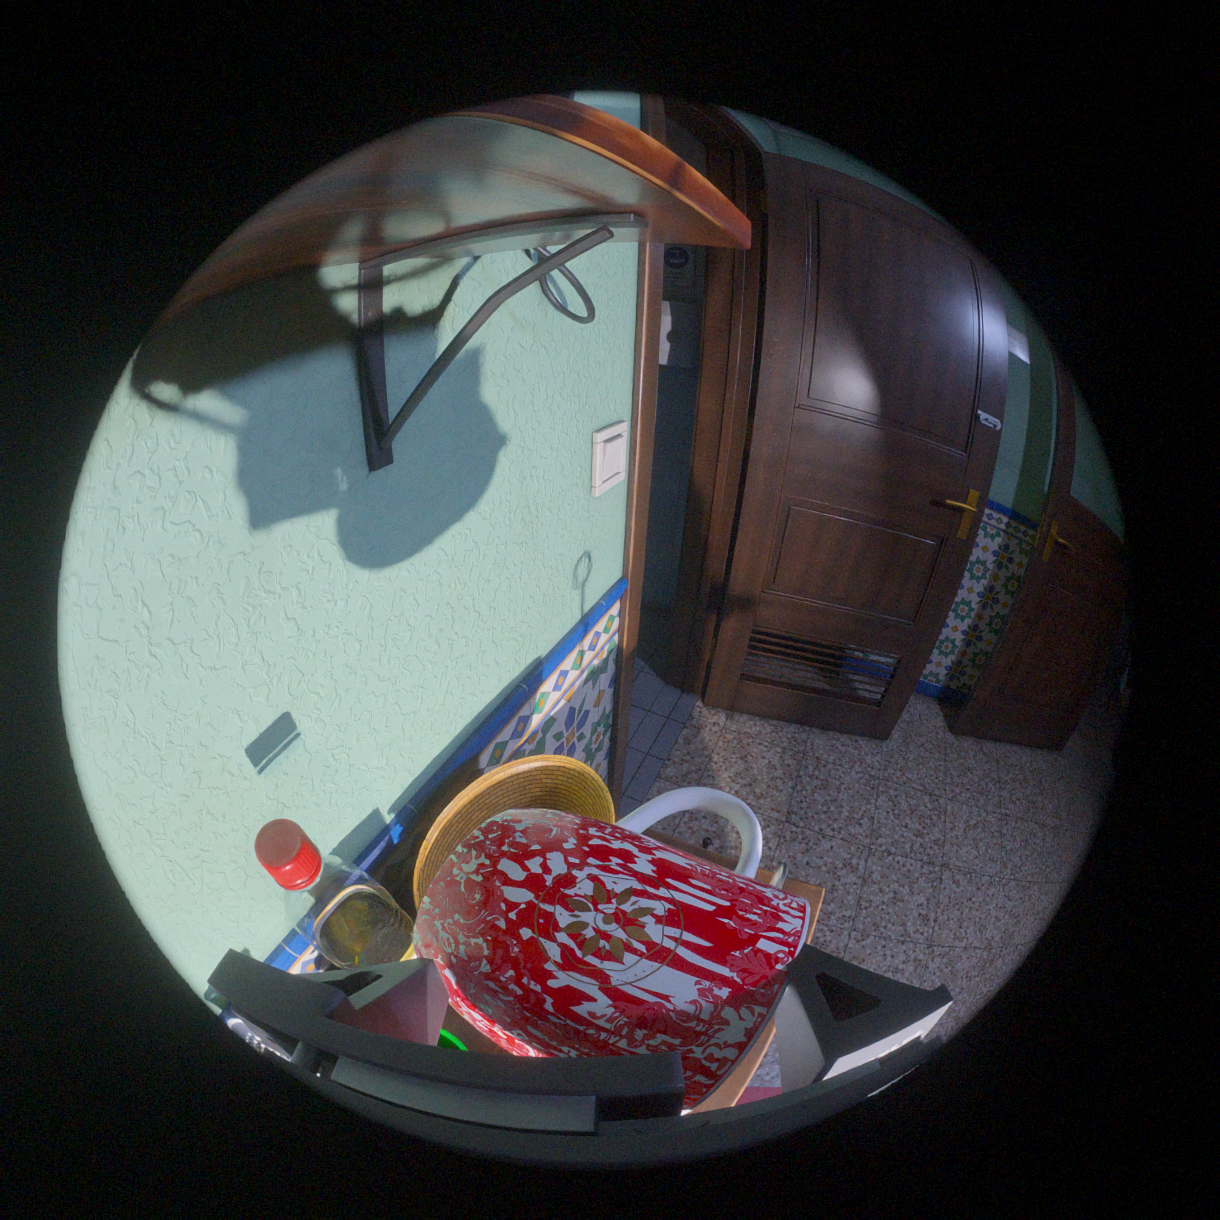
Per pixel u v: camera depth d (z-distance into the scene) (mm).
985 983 786
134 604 163
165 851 189
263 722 269
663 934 97
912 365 1034
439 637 426
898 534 1337
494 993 94
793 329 1106
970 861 1266
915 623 1474
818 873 1342
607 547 704
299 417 232
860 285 954
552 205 138
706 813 1554
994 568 1555
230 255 74
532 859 116
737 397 1332
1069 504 1063
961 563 1294
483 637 490
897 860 1338
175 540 181
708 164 897
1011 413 1196
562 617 641
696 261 1510
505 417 410
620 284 494
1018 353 1010
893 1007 61
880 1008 63
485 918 104
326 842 345
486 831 129
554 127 56
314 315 207
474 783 442
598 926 99
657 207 136
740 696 1874
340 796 354
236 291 147
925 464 1180
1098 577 1108
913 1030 54
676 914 102
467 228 171
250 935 262
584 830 130
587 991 89
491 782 454
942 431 1105
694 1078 72
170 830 196
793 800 1584
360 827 384
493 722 536
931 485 1207
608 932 98
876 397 1135
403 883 465
